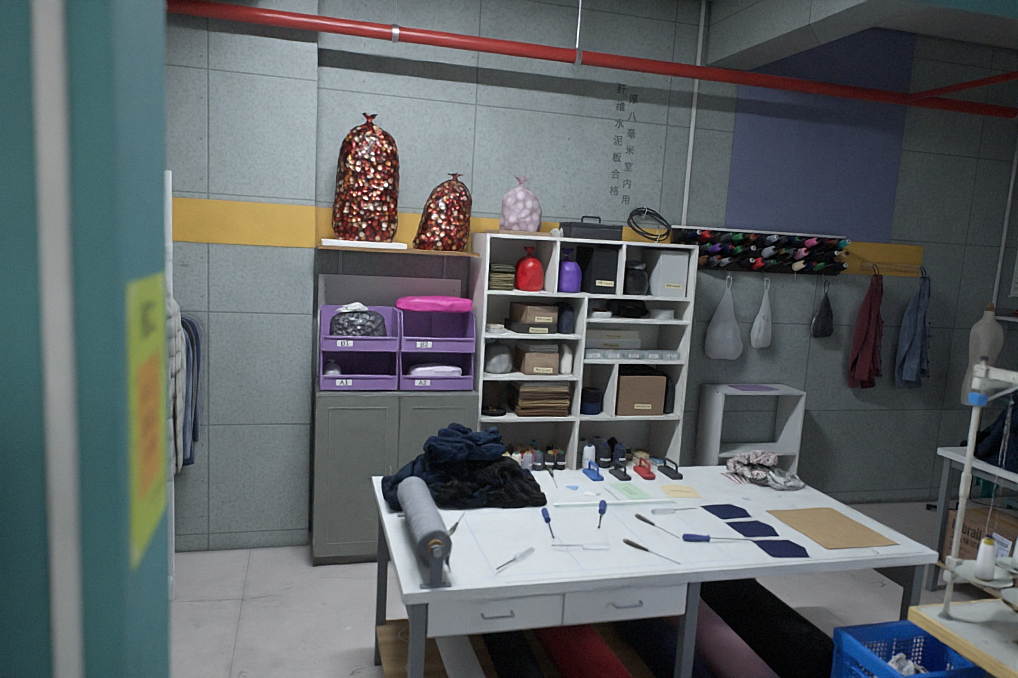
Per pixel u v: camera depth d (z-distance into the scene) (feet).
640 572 7.459
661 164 15.166
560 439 14.946
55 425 2.265
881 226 16.771
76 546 2.336
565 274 13.827
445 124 13.901
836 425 17.315
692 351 16.015
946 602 7.122
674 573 7.491
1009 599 6.346
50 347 2.228
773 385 16.517
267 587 12.098
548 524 8.467
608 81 14.605
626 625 9.720
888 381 17.517
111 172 2.208
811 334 16.468
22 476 2.270
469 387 13.355
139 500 2.609
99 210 2.215
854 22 11.753
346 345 12.660
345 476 12.761
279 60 12.381
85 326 2.253
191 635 10.578
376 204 12.878
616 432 15.734
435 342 13.063
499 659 8.758
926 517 17.182
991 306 16.673
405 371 13.982
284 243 12.833
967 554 12.666
